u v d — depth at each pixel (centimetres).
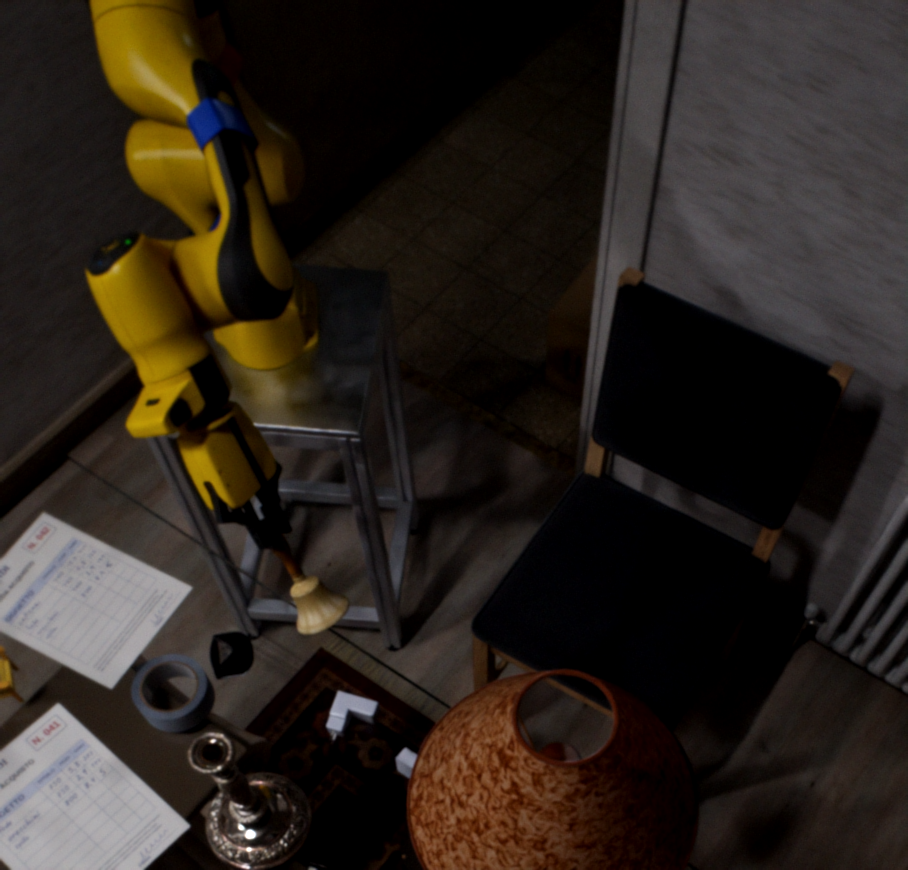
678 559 193.7
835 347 174.5
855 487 197.5
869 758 232.0
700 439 178.3
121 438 260.1
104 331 246.7
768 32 140.1
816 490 204.5
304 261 287.1
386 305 184.1
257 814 132.3
